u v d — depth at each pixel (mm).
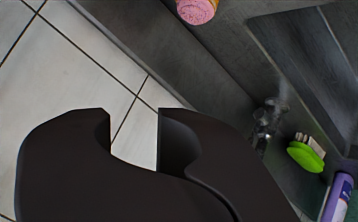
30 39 463
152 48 578
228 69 690
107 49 543
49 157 98
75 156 100
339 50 789
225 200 86
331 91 761
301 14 674
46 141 108
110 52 546
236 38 593
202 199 85
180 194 86
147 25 570
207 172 97
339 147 790
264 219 78
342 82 800
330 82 757
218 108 681
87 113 149
